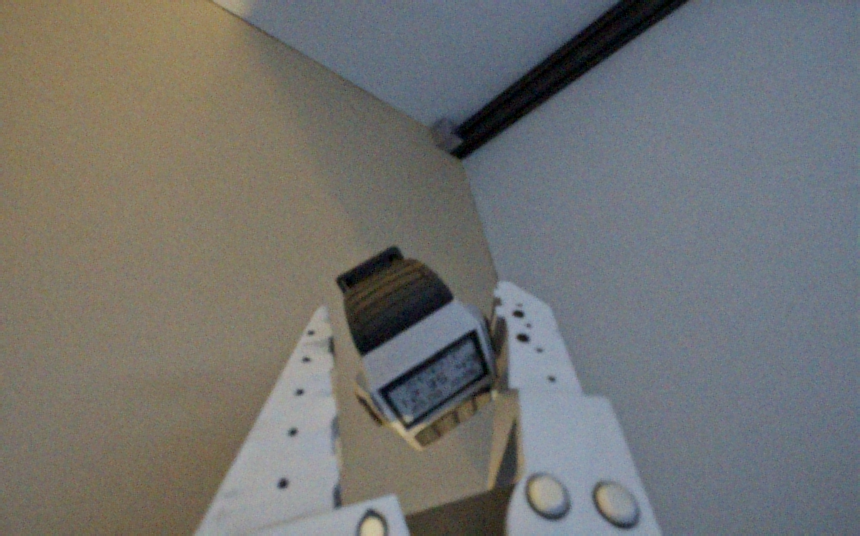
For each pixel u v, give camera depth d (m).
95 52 0.217
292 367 0.087
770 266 0.311
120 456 0.160
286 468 0.066
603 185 0.405
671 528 0.337
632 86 0.395
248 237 0.243
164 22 0.259
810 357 0.291
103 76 0.215
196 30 0.276
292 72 0.338
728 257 0.329
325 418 0.075
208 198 0.233
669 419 0.346
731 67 0.341
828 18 0.302
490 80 0.445
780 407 0.299
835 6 0.301
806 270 0.297
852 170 0.286
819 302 0.290
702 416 0.331
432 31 0.368
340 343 0.264
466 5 0.351
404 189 0.400
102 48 0.220
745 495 0.307
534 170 0.460
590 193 0.413
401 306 0.085
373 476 0.244
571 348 0.410
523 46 0.410
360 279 0.106
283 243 0.261
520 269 0.459
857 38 0.291
